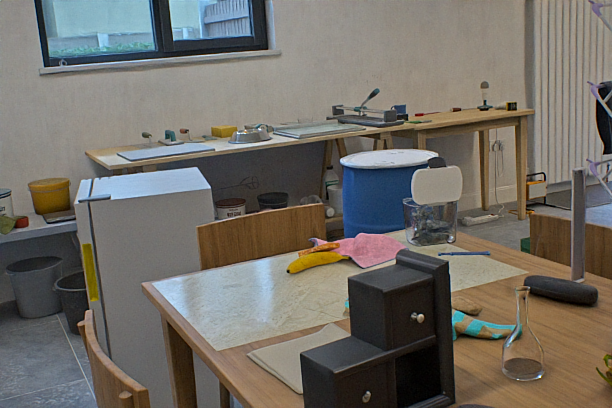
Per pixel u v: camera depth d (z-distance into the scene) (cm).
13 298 413.2
